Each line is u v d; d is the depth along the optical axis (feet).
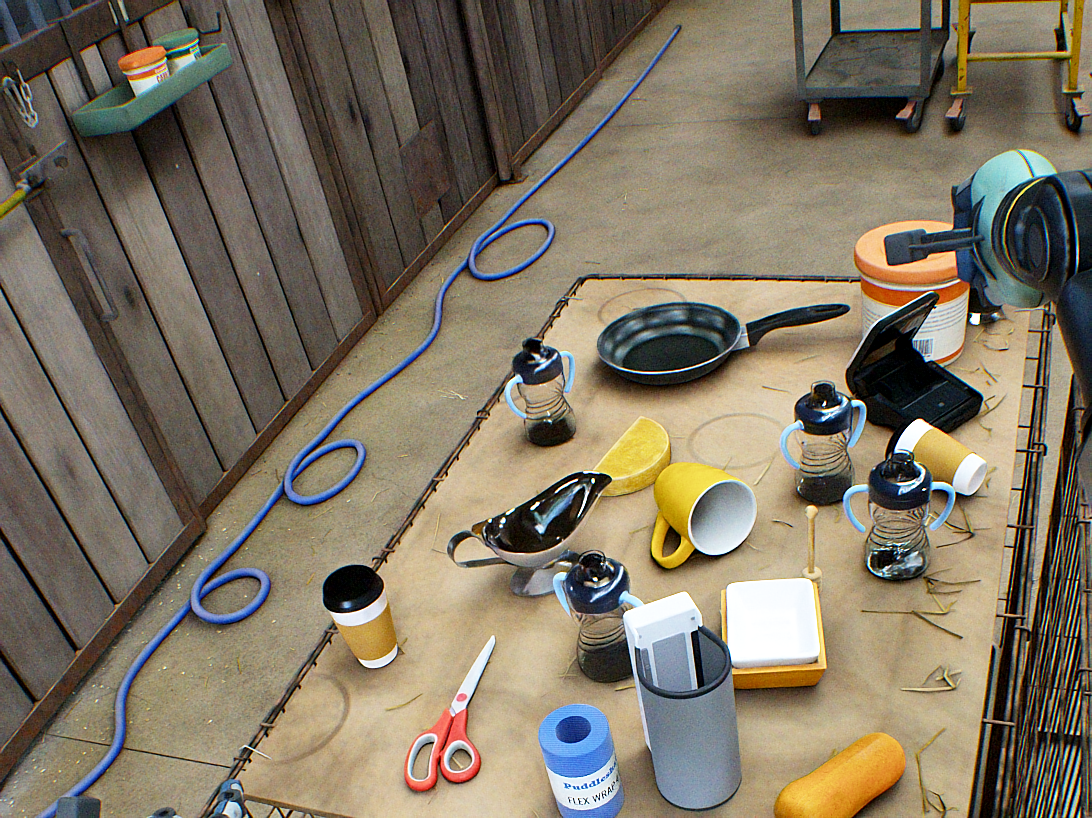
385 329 11.645
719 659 3.000
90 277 7.949
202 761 7.482
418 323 11.597
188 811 7.175
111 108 7.295
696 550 4.020
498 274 11.966
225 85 8.982
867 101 14.177
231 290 9.514
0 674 7.445
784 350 4.903
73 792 7.411
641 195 13.034
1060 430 8.345
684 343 5.075
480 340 11.050
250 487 9.873
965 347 4.673
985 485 3.990
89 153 7.723
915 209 11.532
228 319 9.537
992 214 1.886
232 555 9.160
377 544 8.874
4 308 7.032
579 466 4.535
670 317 5.158
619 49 17.620
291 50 9.714
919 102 12.862
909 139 12.988
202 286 9.146
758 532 4.029
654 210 12.637
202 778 7.367
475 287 11.978
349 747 3.636
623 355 5.080
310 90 10.118
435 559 4.267
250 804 7.118
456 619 3.992
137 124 7.406
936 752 3.182
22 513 7.445
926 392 4.305
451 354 10.950
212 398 9.482
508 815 3.313
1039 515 7.693
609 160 14.088
